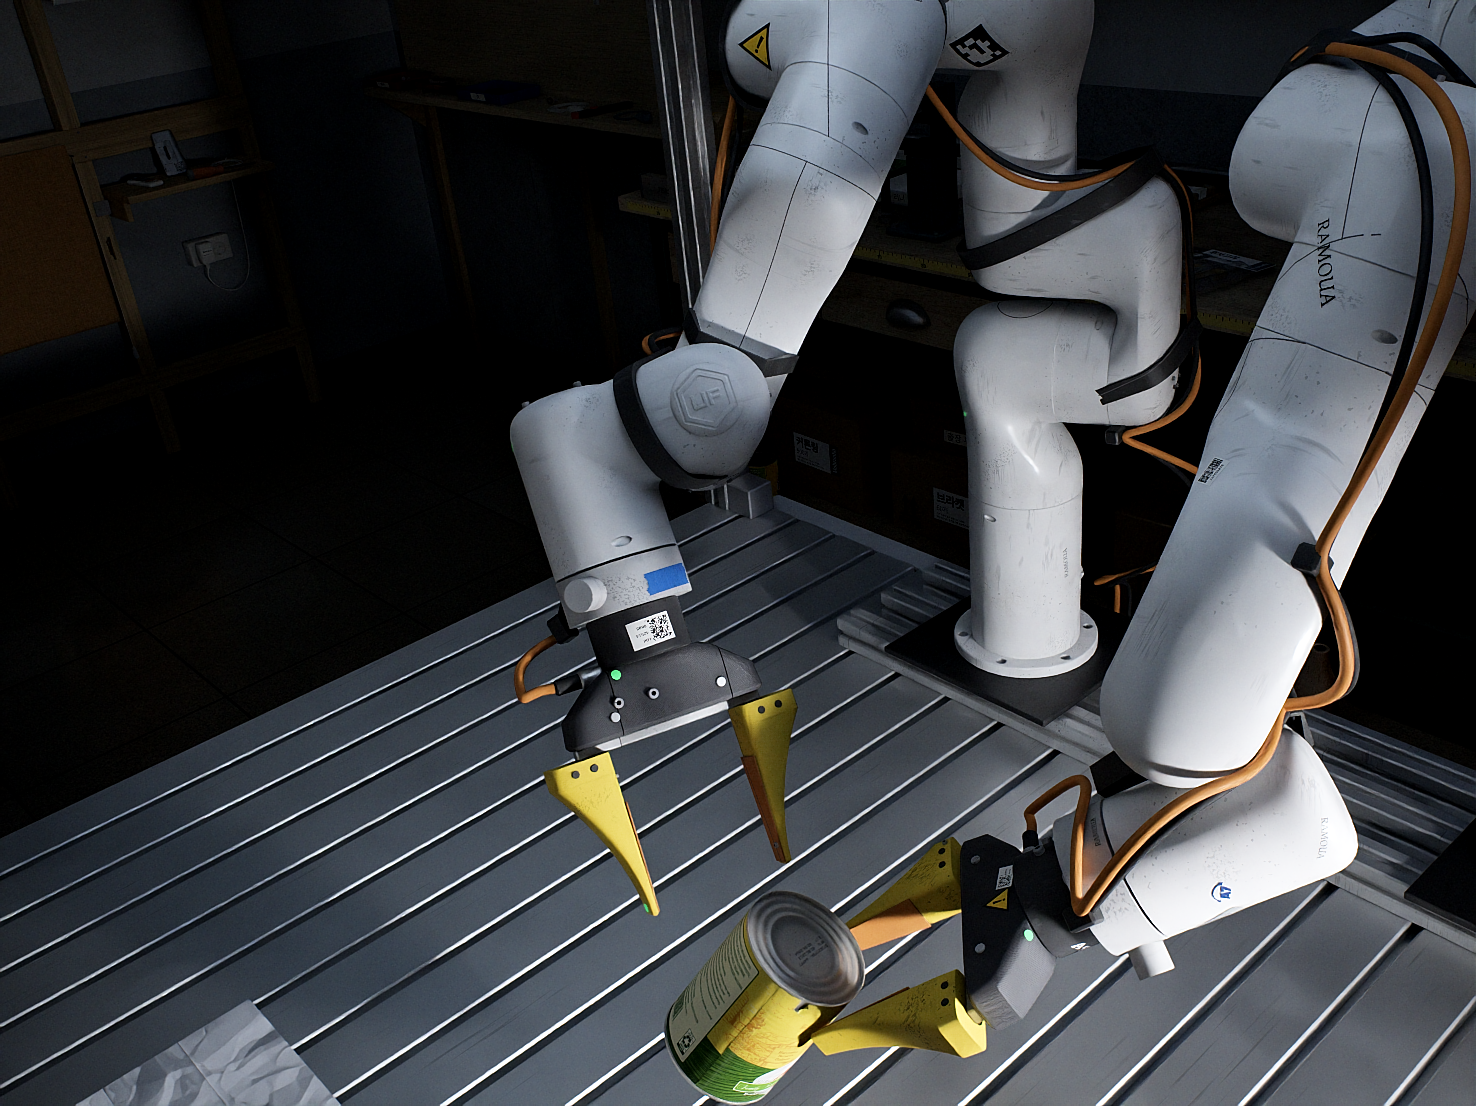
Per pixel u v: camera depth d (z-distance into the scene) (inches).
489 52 160.09
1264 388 25.56
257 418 177.50
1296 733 27.62
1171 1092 34.13
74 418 163.97
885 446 117.98
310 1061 37.62
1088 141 108.75
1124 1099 34.64
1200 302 79.78
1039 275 40.99
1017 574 46.42
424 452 162.68
